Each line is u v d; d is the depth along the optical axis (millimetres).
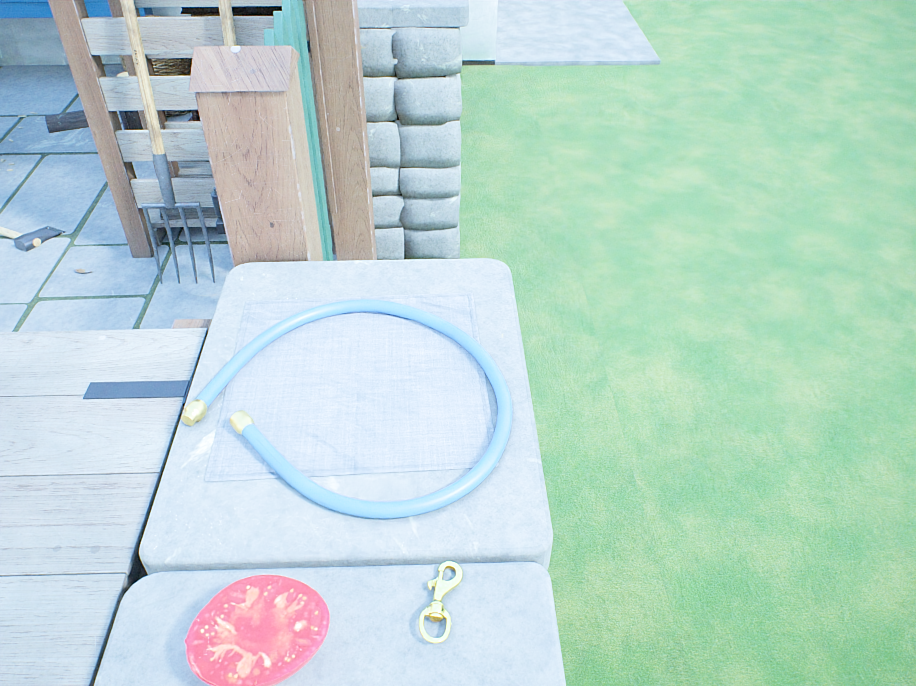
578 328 2418
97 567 780
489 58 4075
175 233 2771
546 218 2919
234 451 859
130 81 2250
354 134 2165
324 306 1032
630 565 1765
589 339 2377
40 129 3423
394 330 1021
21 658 706
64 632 726
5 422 933
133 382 985
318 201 1988
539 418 2120
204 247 2702
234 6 2532
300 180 1094
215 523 787
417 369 963
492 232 2843
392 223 2520
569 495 1918
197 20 2144
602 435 2072
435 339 1008
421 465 844
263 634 654
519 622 704
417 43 2131
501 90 3847
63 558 787
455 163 2381
